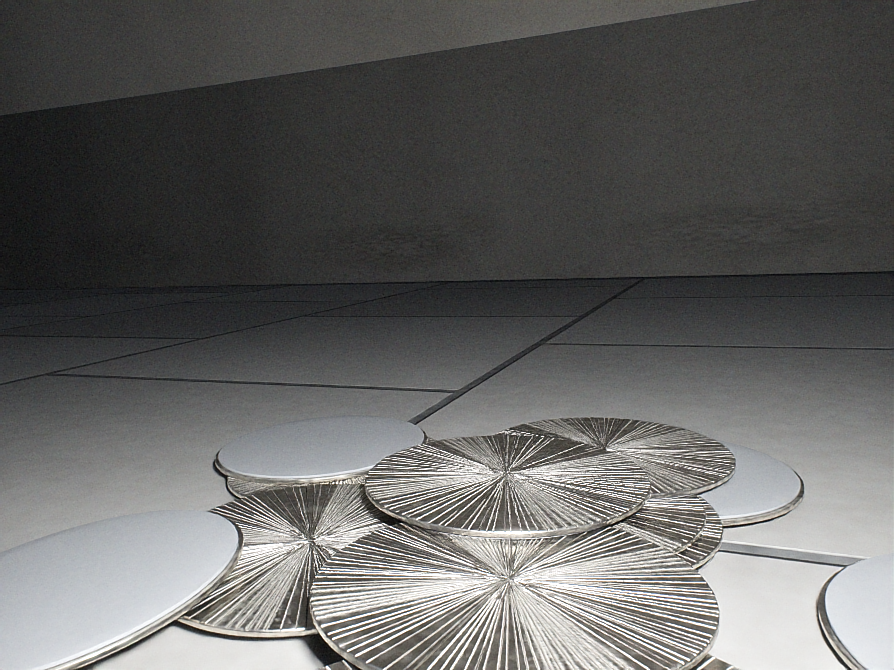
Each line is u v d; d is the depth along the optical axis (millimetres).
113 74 1751
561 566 194
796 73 1206
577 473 259
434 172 1476
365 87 1505
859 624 182
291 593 208
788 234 1247
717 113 1260
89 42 1764
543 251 1415
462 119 1436
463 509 227
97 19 1744
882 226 1193
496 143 1417
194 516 253
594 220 1368
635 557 200
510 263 1444
